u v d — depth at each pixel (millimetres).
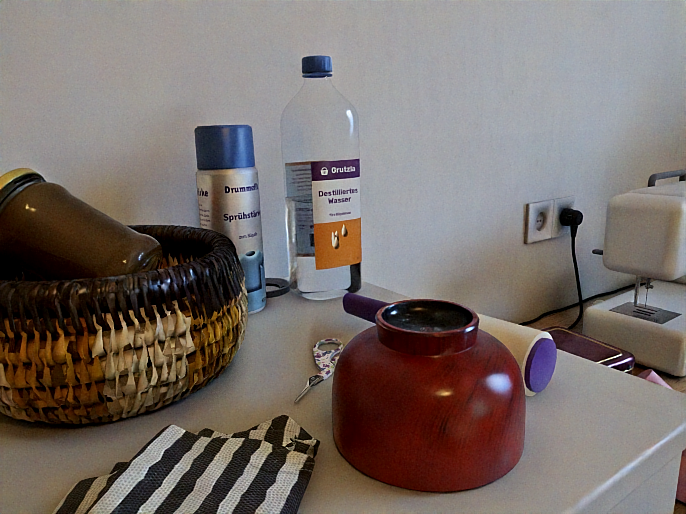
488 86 890
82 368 319
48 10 511
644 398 366
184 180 617
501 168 948
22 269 448
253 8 629
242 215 534
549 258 1089
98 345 319
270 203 689
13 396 325
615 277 1268
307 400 379
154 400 353
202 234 474
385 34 748
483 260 965
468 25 838
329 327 518
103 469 308
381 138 777
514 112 942
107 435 343
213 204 527
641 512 347
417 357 292
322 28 687
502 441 282
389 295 610
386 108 772
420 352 292
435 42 804
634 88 1165
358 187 587
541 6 933
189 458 287
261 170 673
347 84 725
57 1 513
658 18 1171
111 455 321
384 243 817
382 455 283
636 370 841
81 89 539
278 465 280
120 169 574
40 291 311
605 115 1116
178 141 605
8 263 419
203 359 366
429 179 849
